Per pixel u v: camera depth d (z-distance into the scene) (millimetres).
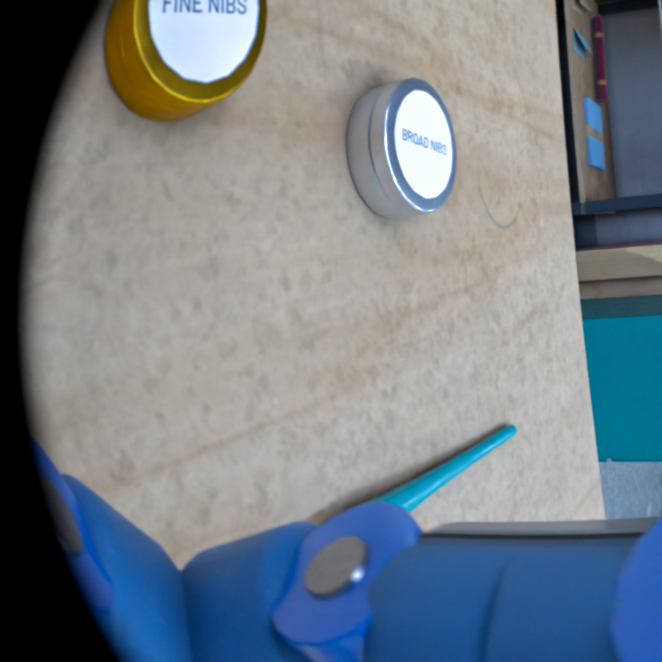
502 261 322
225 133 139
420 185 214
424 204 217
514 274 337
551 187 398
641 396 1829
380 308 216
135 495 102
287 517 157
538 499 347
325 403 182
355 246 202
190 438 124
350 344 197
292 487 161
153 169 113
